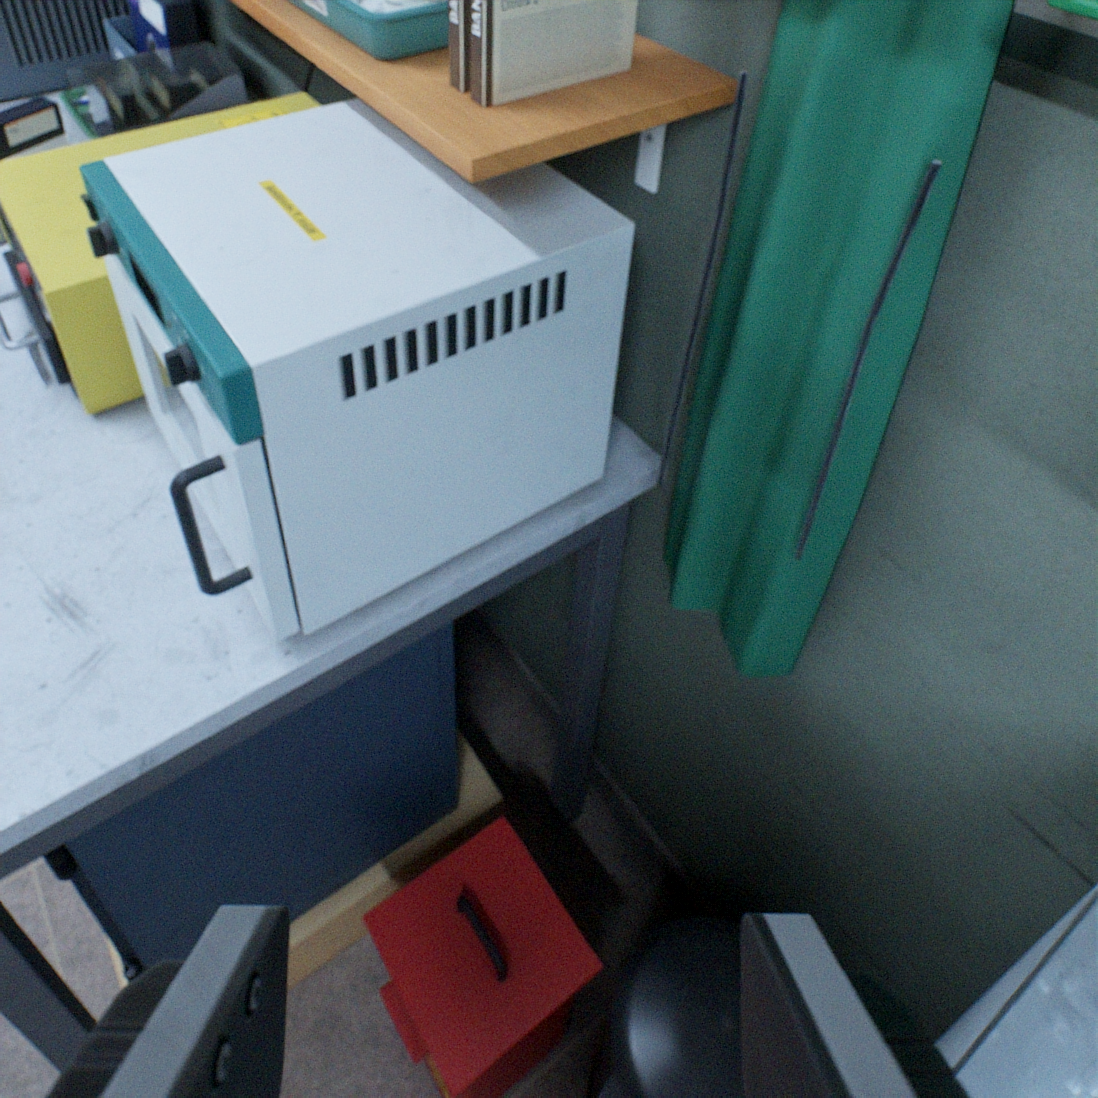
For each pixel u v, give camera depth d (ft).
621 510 3.068
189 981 0.274
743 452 2.584
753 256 2.241
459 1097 3.249
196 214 2.339
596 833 4.425
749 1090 0.312
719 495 2.699
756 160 2.202
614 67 2.234
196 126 3.752
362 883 3.866
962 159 1.735
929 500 2.218
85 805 2.216
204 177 2.494
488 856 3.526
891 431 2.243
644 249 2.814
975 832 2.478
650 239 2.773
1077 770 2.126
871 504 2.383
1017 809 2.323
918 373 2.117
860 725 2.730
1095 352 1.755
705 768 3.626
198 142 2.658
